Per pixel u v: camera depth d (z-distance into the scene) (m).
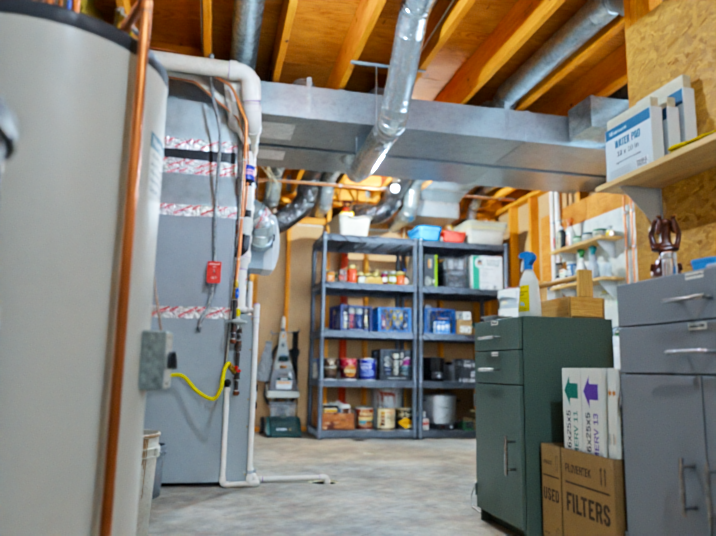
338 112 3.807
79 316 1.209
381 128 3.430
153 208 1.433
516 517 2.260
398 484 3.347
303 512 2.654
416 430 5.535
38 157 1.194
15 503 1.104
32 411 1.136
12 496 1.103
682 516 1.530
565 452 2.090
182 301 3.281
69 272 1.203
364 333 5.572
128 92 1.342
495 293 5.906
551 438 2.288
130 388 1.318
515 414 2.309
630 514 1.782
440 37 3.271
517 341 2.324
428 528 2.429
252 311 3.369
